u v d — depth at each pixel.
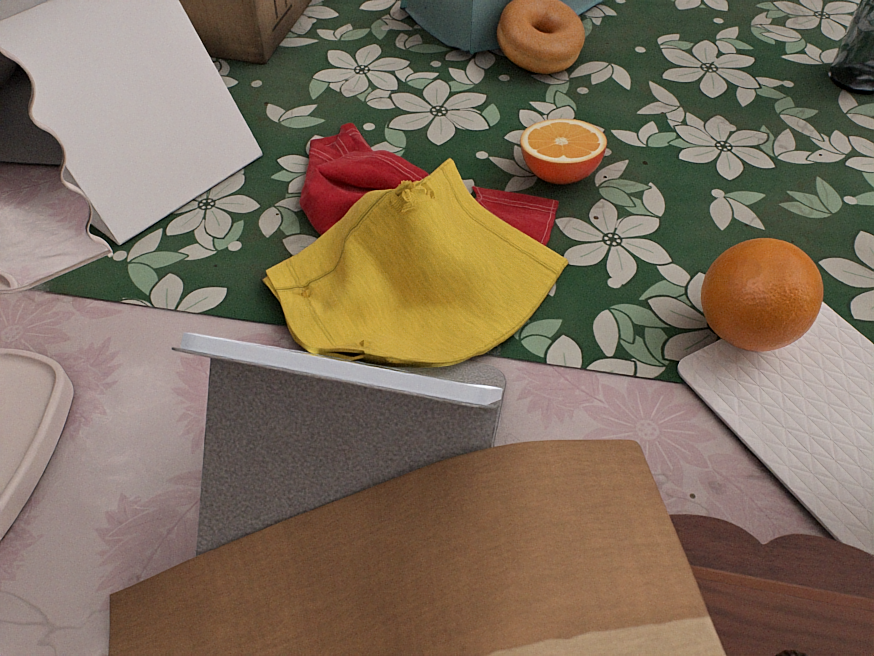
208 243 0.630
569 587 0.304
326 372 0.324
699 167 0.696
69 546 0.462
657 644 0.285
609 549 0.316
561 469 0.351
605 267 0.612
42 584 0.446
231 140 0.680
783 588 0.314
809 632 0.300
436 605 0.325
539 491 0.342
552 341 0.564
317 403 0.384
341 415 0.383
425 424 0.376
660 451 0.505
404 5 0.868
